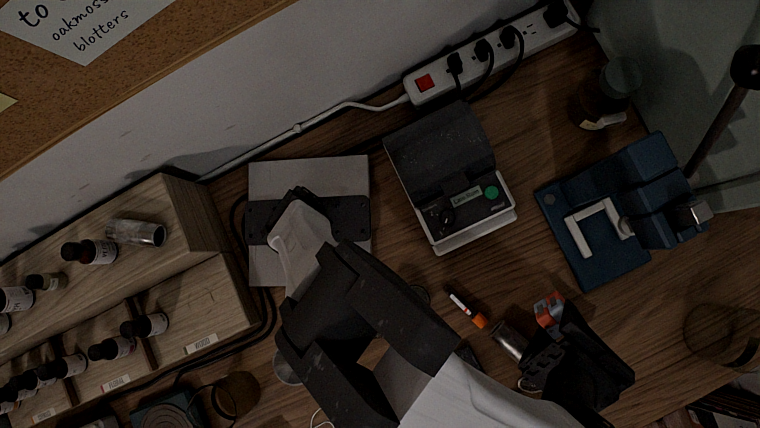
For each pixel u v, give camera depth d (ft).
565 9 2.030
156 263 1.984
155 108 1.657
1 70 1.066
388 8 1.729
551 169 2.181
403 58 2.204
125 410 2.423
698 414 4.348
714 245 2.026
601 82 1.788
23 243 2.175
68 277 2.054
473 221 1.953
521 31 2.153
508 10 2.198
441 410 0.918
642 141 1.318
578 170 2.126
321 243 1.251
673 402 1.993
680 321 2.022
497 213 1.947
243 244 2.395
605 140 2.151
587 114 1.981
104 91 1.360
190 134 1.968
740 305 1.981
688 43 1.528
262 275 2.317
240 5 1.291
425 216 1.988
